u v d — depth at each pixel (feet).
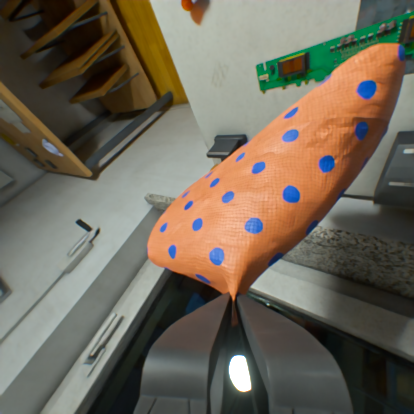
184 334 0.232
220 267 0.402
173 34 1.342
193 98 1.651
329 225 1.647
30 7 4.394
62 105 5.070
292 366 0.180
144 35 4.127
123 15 4.030
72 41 4.559
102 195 3.277
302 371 0.177
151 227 2.666
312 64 1.116
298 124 0.455
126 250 2.391
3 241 3.347
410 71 0.981
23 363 1.755
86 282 2.125
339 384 0.170
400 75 0.434
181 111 4.702
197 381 0.181
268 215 0.414
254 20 1.094
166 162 3.288
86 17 3.947
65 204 3.510
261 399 0.256
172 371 0.187
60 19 4.273
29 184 4.785
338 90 0.429
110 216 2.796
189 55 1.396
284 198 0.419
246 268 0.388
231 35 1.193
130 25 4.112
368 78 0.411
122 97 5.174
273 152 0.465
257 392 0.262
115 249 2.314
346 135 0.421
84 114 5.505
